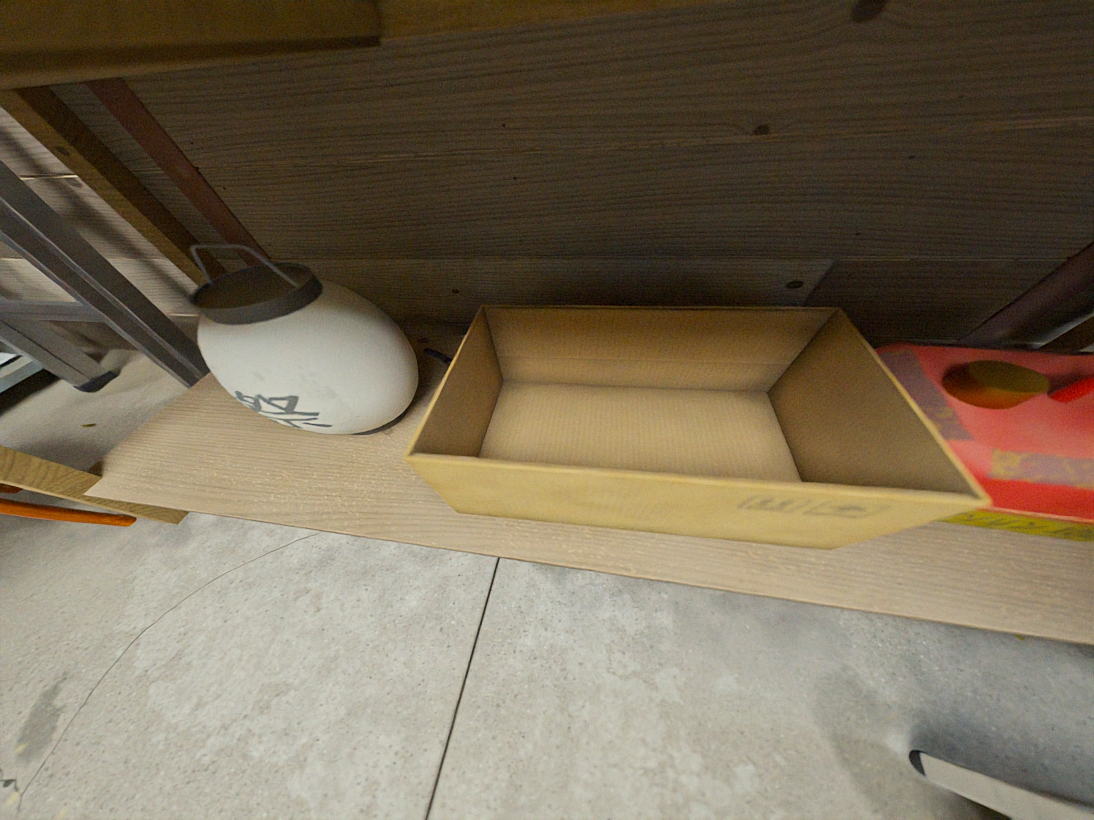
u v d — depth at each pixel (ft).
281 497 1.697
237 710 1.569
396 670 1.627
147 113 1.663
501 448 1.783
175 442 2.005
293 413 1.424
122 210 1.885
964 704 1.409
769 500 0.975
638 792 1.312
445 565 1.940
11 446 2.852
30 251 1.968
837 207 1.576
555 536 1.465
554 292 2.201
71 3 0.528
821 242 1.715
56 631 1.854
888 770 1.304
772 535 1.257
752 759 1.349
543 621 1.719
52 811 1.393
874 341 2.168
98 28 0.557
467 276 2.210
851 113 1.303
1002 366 1.132
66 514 1.991
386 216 1.946
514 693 1.538
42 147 1.900
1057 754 1.300
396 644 1.698
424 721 1.496
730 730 1.408
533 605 1.770
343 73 1.428
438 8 1.116
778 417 1.772
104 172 1.730
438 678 1.594
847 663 1.524
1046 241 1.566
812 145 1.402
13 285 3.025
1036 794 0.965
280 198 1.949
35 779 1.461
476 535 1.493
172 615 1.866
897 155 1.389
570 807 1.299
